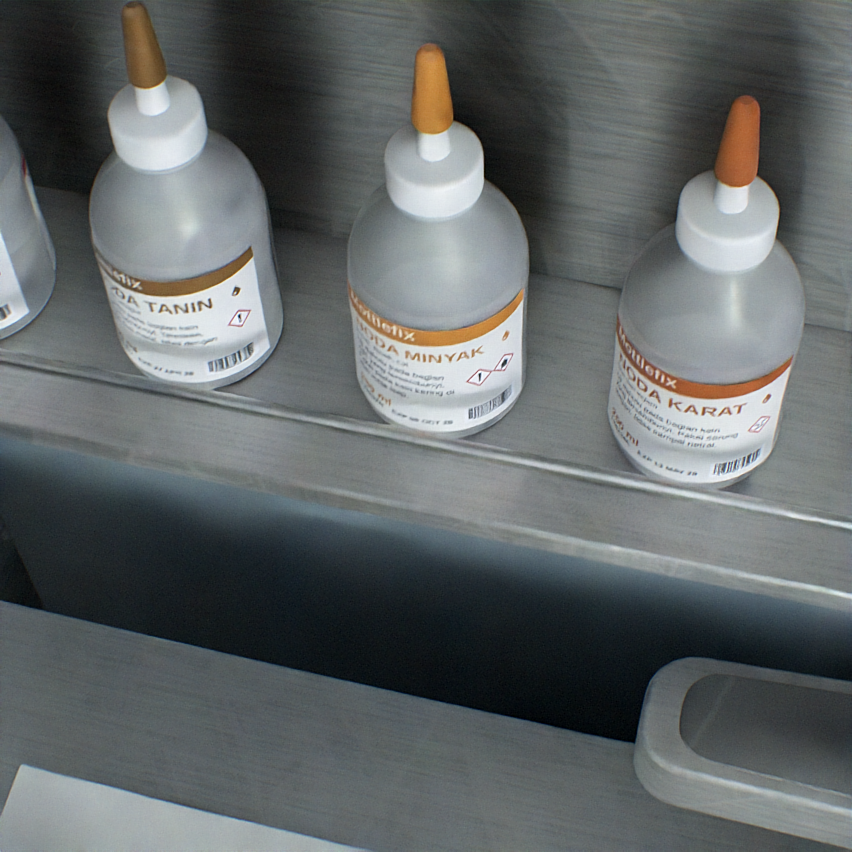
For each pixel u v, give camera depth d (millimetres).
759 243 526
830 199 596
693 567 601
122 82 640
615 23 555
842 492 614
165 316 606
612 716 1036
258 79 621
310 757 768
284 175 662
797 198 600
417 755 767
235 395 597
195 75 627
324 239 687
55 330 666
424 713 779
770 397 574
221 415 641
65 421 642
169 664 796
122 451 636
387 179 550
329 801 756
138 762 769
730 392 561
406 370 596
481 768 763
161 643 803
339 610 1009
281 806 755
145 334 620
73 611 1113
